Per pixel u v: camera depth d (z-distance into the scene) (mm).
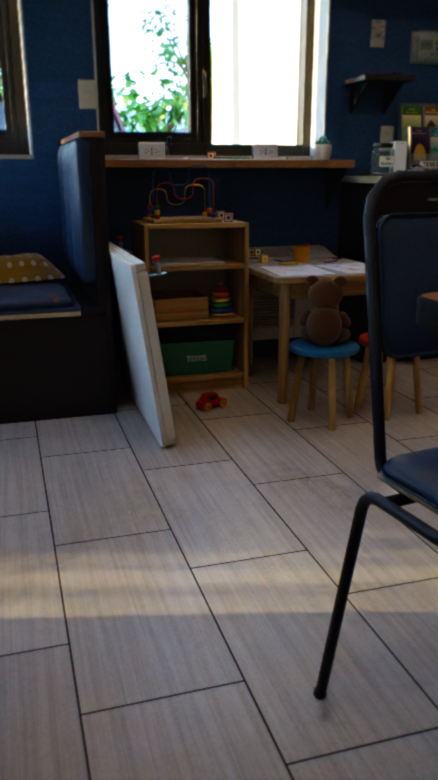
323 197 3428
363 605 1497
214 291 2950
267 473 2154
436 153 3399
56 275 2848
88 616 1462
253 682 1272
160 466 2207
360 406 2736
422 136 3360
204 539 1767
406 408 2744
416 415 2665
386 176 1073
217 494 2014
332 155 3383
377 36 3274
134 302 2214
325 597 1525
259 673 1295
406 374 3205
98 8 3076
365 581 1585
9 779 1072
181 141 3313
